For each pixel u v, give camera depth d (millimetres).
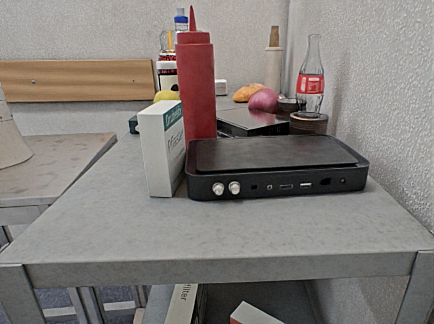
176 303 532
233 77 1064
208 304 696
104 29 980
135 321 1037
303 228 286
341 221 296
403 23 352
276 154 373
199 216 306
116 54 1014
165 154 320
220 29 995
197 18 978
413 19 333
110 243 265
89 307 609
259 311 524
